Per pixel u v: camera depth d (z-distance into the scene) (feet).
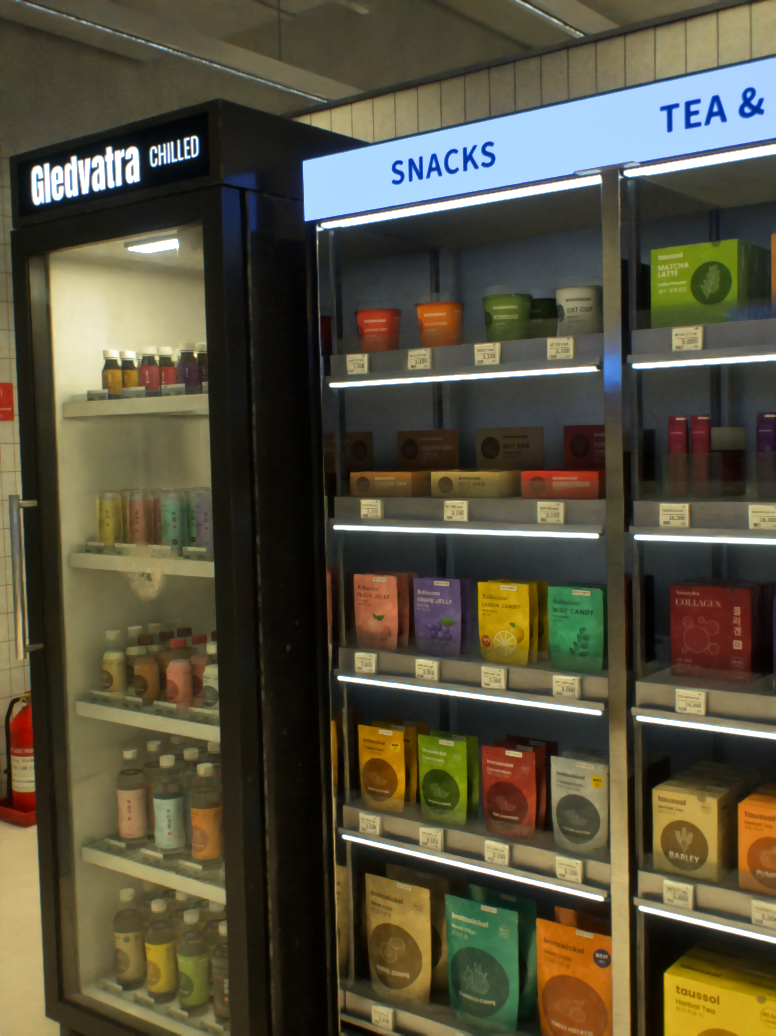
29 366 7.952
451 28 21.654
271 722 7.171
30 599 8.116
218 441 6.899
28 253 7.900
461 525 6.491
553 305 6.642
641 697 5.951
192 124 6.875
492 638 6.543
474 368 6.372
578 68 7.487
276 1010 7.253
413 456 7.397
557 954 6.488
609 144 5.799
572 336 6.055
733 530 5.549
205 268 6.871
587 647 6.191
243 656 6.966
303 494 7.367
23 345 7.977
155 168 7.090
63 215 7.650
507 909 6.707
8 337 14.273
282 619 7.233
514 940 6.684
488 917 6.772
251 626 7.016
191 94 16.573
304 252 7.334
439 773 6.843
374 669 6.954
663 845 5.979
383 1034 7.077
